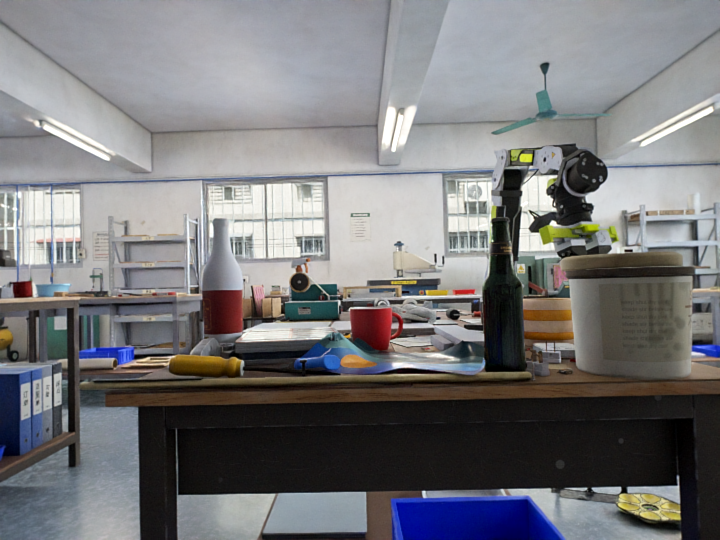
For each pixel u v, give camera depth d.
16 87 4.063
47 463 2.470
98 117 5.343
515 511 1.205
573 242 0.877
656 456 0.694
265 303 4.145
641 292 0.629
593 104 6.071
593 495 1.937
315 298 2.039
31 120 4.582
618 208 6.558
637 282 0.631
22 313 4.183
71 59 4.557
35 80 4.307
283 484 0.702
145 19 3.920
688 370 0.644
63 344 5.960
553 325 0.935
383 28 4.151
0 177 6.725
